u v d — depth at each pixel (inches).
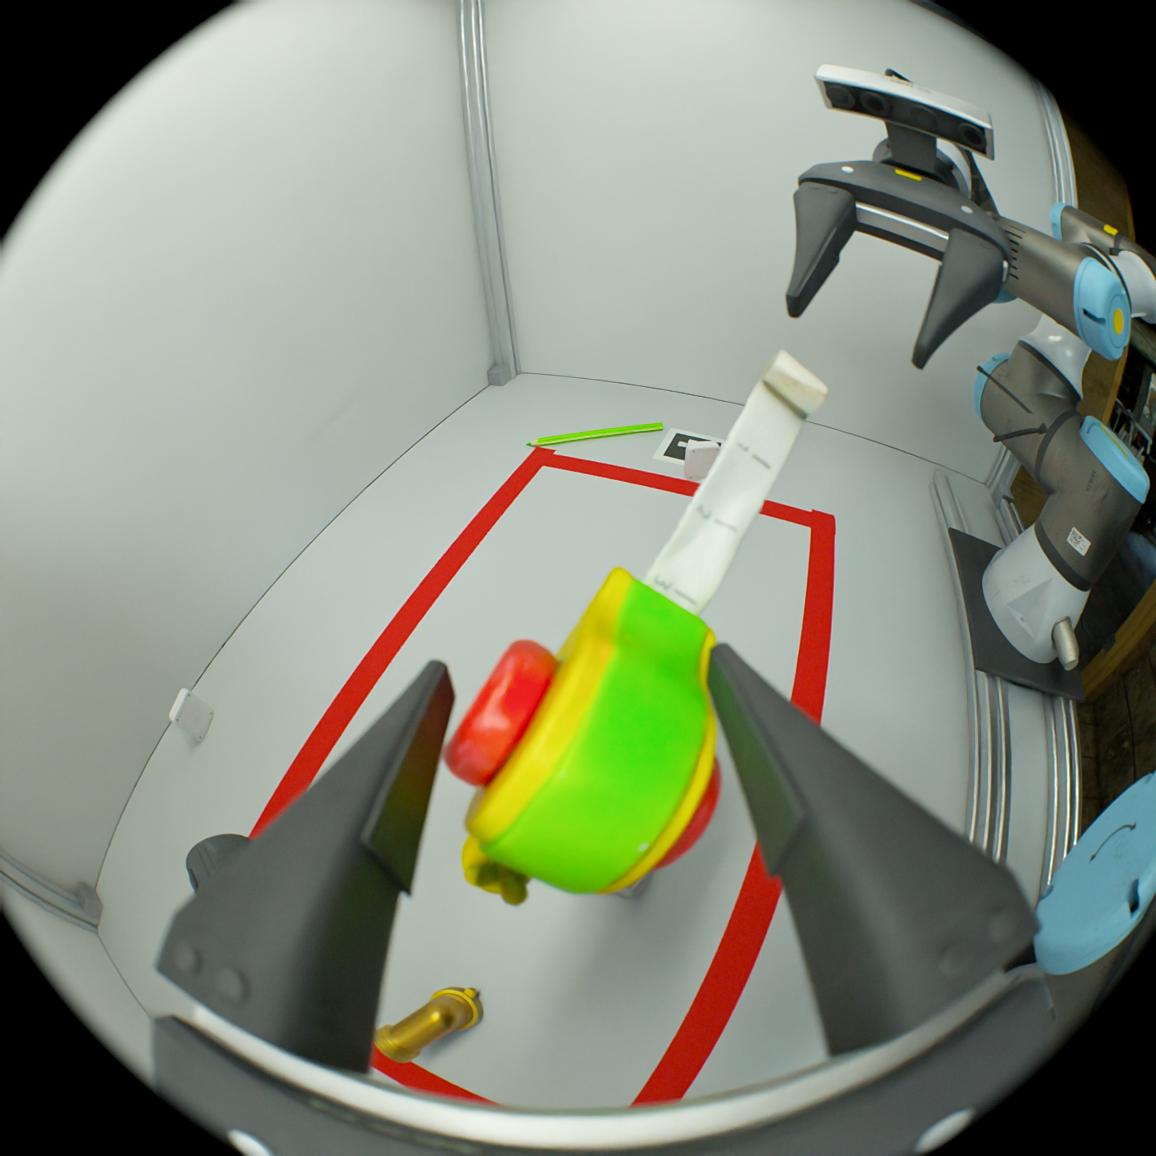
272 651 13.81
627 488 18.66
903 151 3.58
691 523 5.19
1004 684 9.66
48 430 4.68
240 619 14.74
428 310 19.71
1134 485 4.51
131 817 8.30
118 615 8.98
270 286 11.18
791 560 15.46
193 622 12.43
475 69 11.16
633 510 17.68
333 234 12.47
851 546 15.79
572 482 19.14
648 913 8.32
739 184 14.44
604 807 2.95
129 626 9.50
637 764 3.09
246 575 14.69
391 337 18.24
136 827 8.10
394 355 18.90
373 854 1.99
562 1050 5.80
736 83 9.76
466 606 14.87
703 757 3.41
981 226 3.19
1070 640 7.77
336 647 13.90
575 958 7.62
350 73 6.91
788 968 6.76
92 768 7.22
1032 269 4.15
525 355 26.97
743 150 12.86
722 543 5.17
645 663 3.75
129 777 9.05
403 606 14.99
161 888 6.83
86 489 6.91
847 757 2.23
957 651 12.07
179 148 3.55
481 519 17.84
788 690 12.05
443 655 13.58
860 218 4.98
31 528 4.78
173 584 11.31
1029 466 9.50
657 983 7.03
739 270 18.03
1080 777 6.41
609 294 21.86
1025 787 8.05
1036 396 8.32
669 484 18.70
